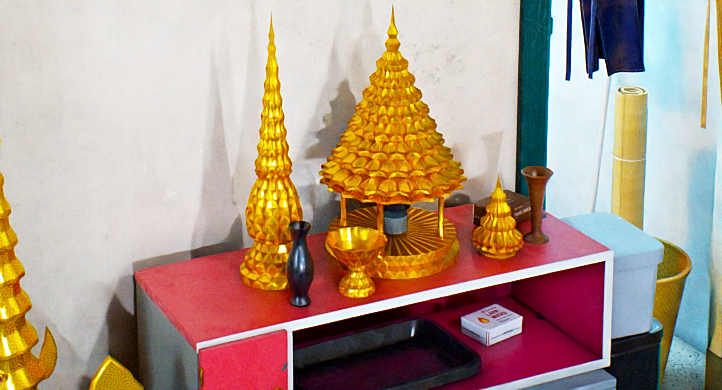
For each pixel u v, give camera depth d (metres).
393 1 1.796
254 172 1.761
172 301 1.599
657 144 4.449
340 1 1.763
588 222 1.874
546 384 1.718
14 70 1.597
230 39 1.707
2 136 1.608
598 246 1.738
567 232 1.780
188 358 1.531
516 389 1.705
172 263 1.698
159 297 1.609
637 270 1.791
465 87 1.873
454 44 1.851
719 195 3.982
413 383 1.656
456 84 1.866
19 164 1.624
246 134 1.744
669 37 4.339
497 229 1.697
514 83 1.907
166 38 1.670
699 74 4.236
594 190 4.599
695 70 4.250
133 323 1.731
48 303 1.677
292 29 1.741
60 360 1.699
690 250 4.369
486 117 1.899
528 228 1.793
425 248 1.668
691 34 4.247
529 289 1.886
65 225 1.665
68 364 1.705
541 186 1.732
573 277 1.791
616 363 1.808
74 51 1.624
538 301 1.870
